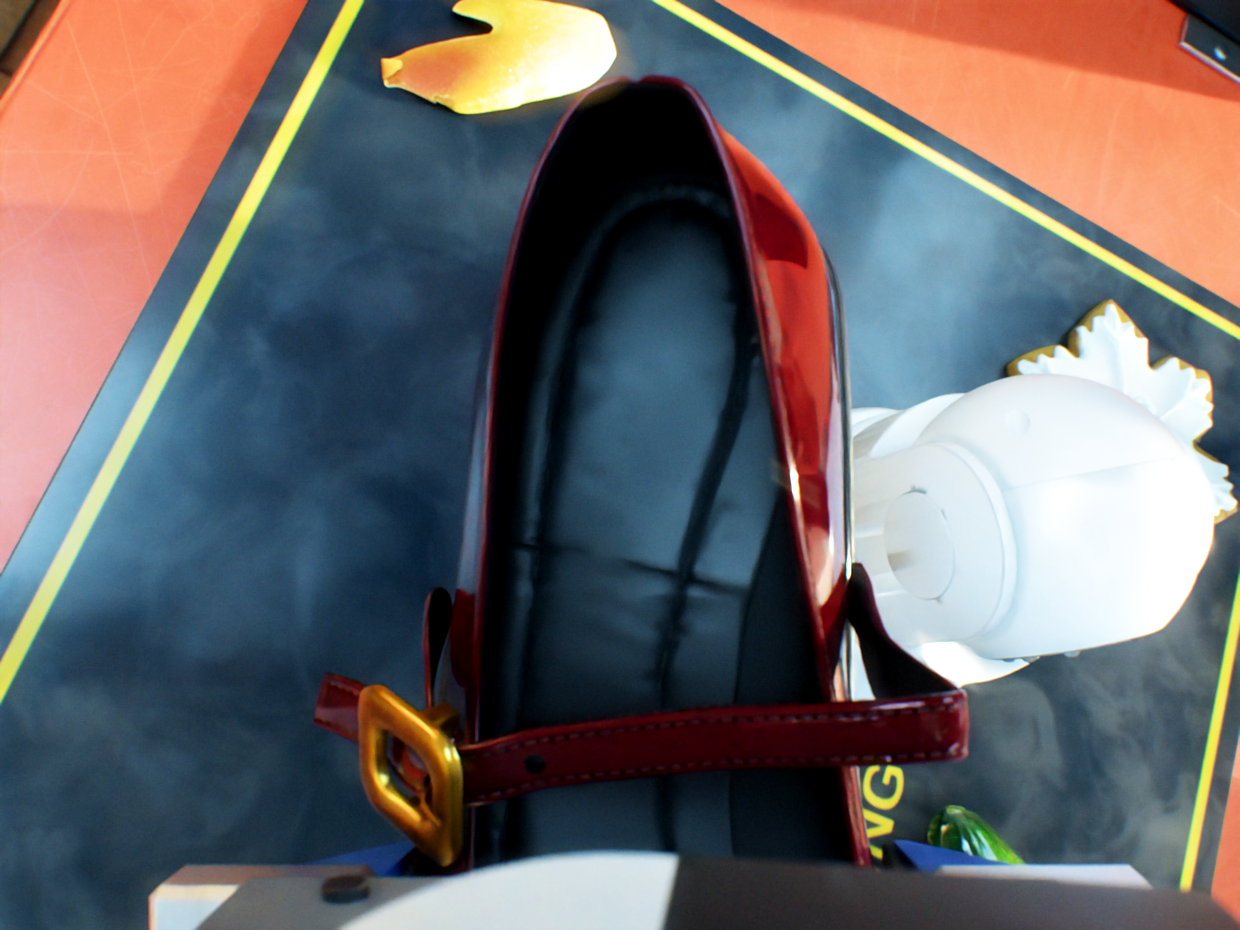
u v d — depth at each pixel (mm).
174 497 323
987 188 441
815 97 422
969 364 423
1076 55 472
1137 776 415
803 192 413
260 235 345
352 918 146
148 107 342
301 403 340
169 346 330
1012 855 363
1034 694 407
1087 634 290
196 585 321
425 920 85
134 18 346
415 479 347
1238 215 486
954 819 363
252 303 340
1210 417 450
